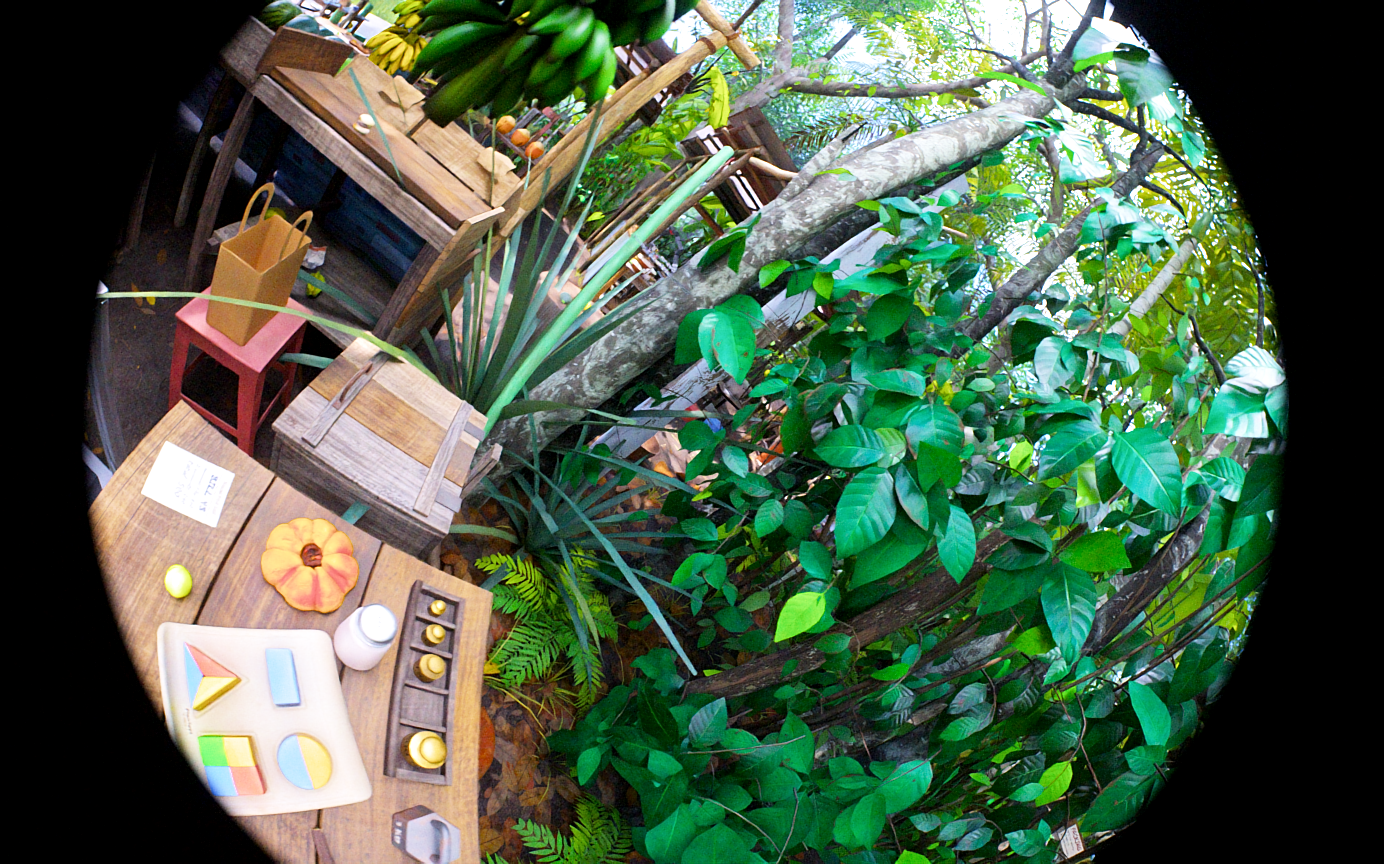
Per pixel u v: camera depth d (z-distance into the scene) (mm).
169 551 133
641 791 566
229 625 161
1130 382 818
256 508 255
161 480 147
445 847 148
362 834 132
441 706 297
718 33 1066
